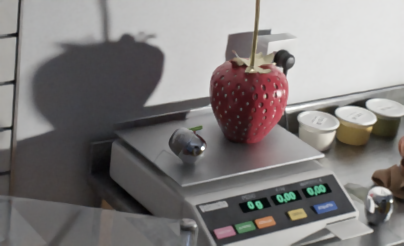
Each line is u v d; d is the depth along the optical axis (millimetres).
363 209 2217
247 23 2379
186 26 2290
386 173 2302
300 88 2533
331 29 2525
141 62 2257
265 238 1983
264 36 2371
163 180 2056
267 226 1997
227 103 2131
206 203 1987
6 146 2122
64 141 2216
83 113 2219
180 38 2292
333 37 2537
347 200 2113
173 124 2245
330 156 2440
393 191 2285
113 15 2180
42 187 2224
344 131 2503
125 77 2247
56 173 2231
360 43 2593
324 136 2444
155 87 2298
